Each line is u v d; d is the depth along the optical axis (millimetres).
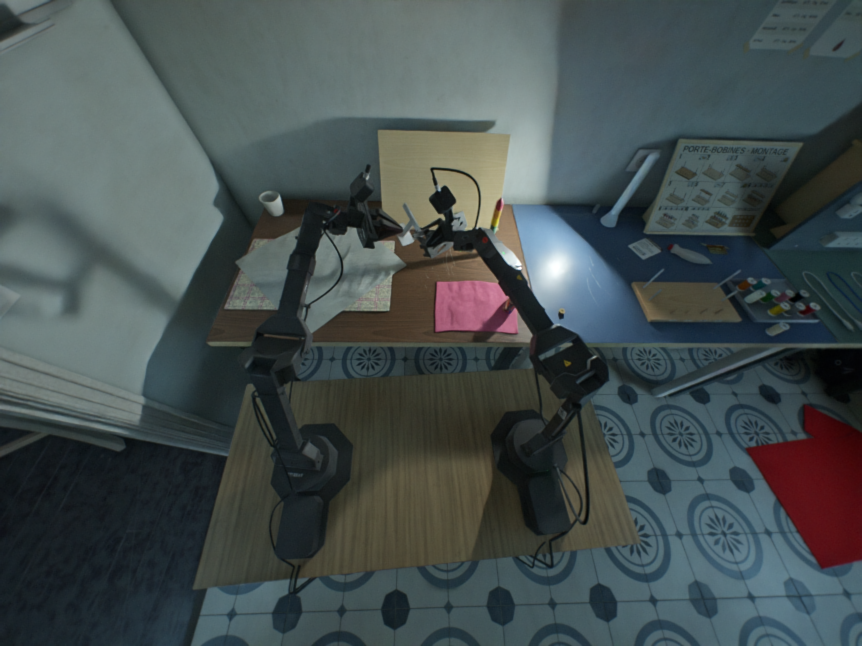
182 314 953
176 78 861
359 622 1090
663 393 1525
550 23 772
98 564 1148
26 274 575
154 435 873
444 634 1082
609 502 775
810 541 1269
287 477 669
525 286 586
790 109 956
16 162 560
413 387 919
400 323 904
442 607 1121
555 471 801
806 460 1442
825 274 1080
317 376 1578
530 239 1119
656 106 943
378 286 970
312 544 665
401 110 942
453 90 897
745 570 1212
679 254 1090
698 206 1111
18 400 566
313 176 1133
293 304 578
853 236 1047
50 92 610
